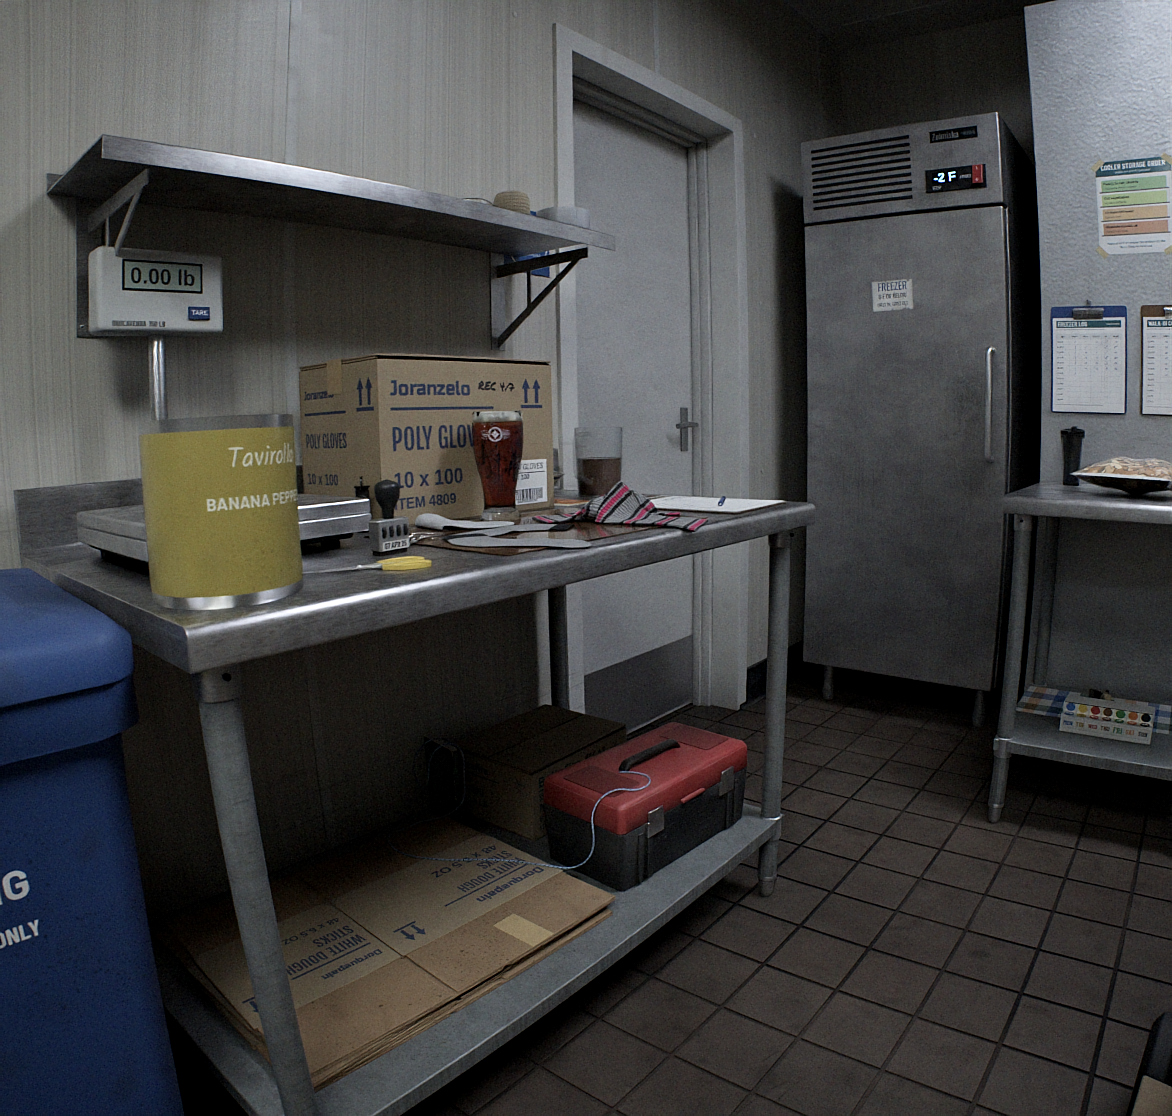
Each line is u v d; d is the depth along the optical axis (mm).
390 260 1611
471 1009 1081
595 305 2371
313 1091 805
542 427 1508
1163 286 1968
